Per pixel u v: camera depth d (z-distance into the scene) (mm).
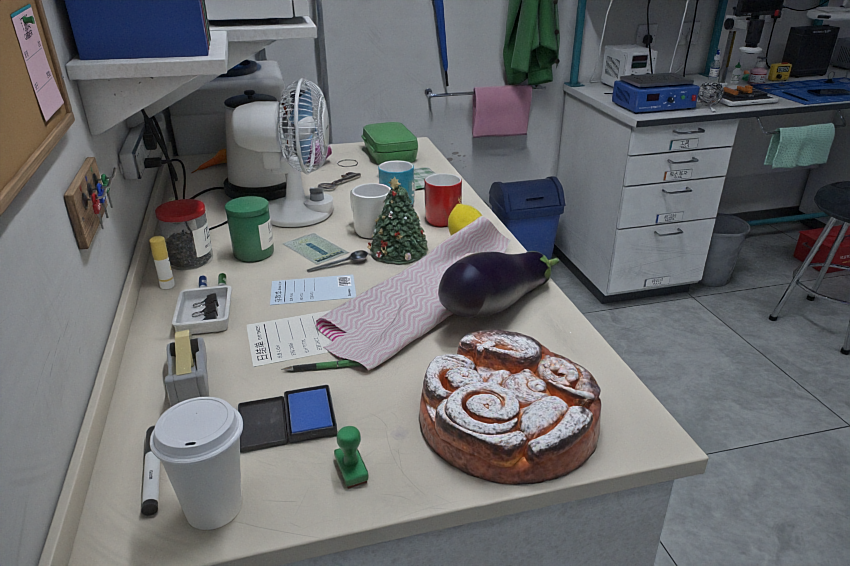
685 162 2338
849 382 2224
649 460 809
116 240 1112
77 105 986
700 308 2638
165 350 1015
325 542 712
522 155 2825
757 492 1802
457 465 792
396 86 2546
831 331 2493
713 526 1702
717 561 1611
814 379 2237
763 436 1993
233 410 697
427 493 763
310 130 1363
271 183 1542
